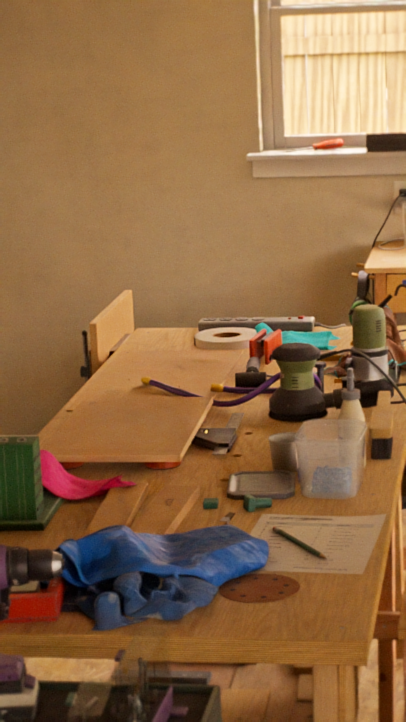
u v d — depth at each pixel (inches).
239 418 143.06
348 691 109.55
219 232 247.02
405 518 223.76
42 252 251.97
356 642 97.33
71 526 119.18
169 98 243.88
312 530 116.03
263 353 166.43
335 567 108.93
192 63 242.25
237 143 243.73
